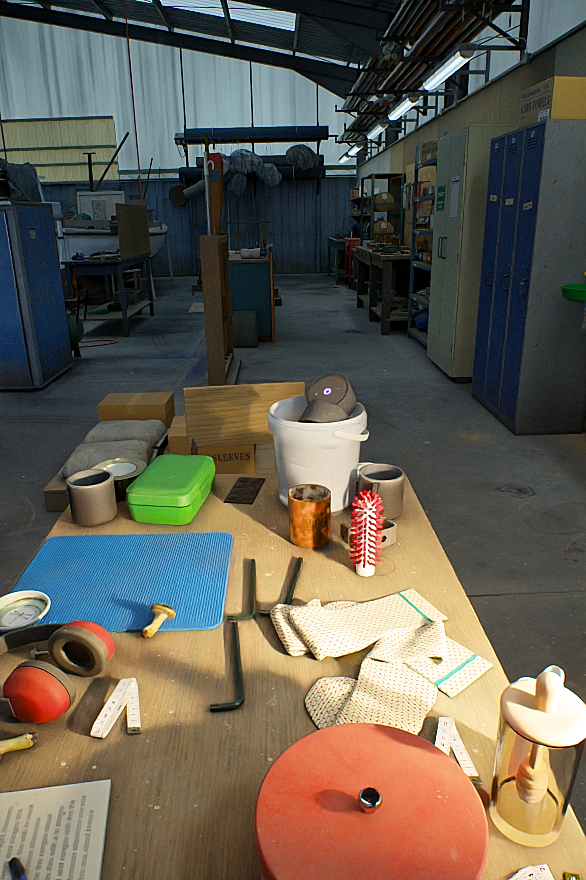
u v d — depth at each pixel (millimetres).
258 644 855
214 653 839
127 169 14183
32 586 991
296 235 14769
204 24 12597
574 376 3656
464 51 4489
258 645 853
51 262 5221
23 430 4053
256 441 1946
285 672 801
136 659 829
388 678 781
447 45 5605
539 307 3506
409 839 486
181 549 1098
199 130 13134
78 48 13280
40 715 690
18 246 4554
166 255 14848
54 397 4807
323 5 9595
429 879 456
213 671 805
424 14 6576
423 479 3180
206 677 794
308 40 12434
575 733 517
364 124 10599
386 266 6764
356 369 5490
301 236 14780
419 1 6141
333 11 9627
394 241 7455
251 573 1014
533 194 3366
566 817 593
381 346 6439
